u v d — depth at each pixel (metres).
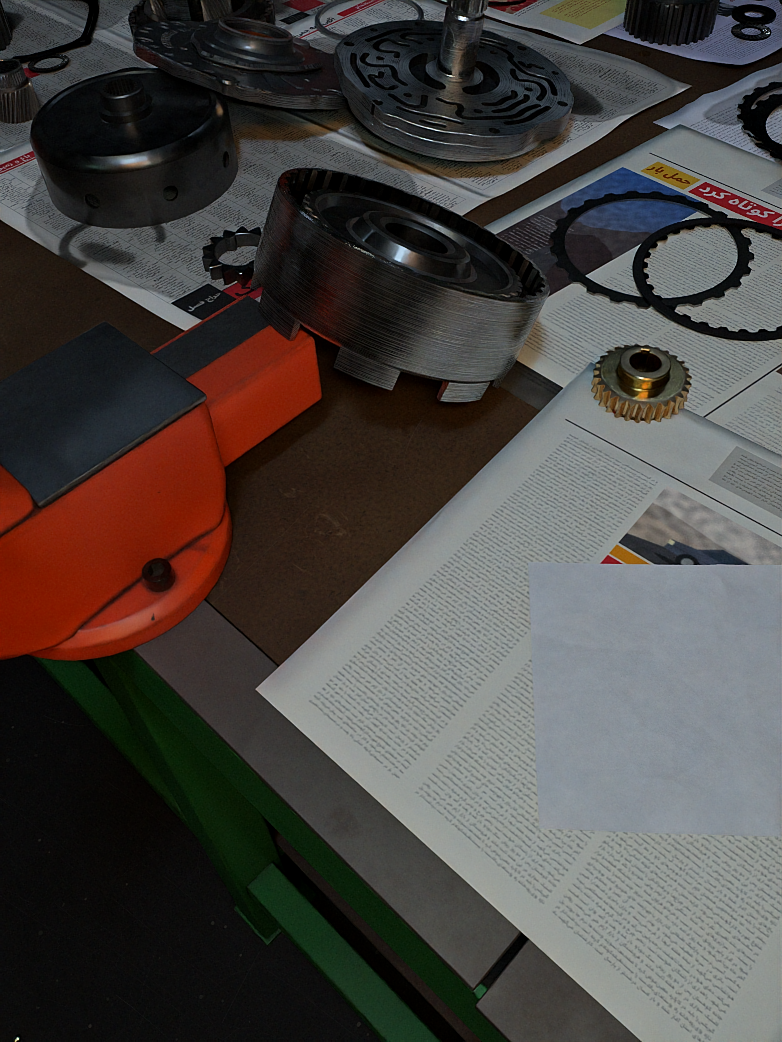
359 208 0.569
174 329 0.637
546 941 0.374
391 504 0.528
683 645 0.460
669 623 0.468
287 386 0.511
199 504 0.485
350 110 0.824
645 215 0.700
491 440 0.557
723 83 0.828
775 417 0.558
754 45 0.871
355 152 0.778
